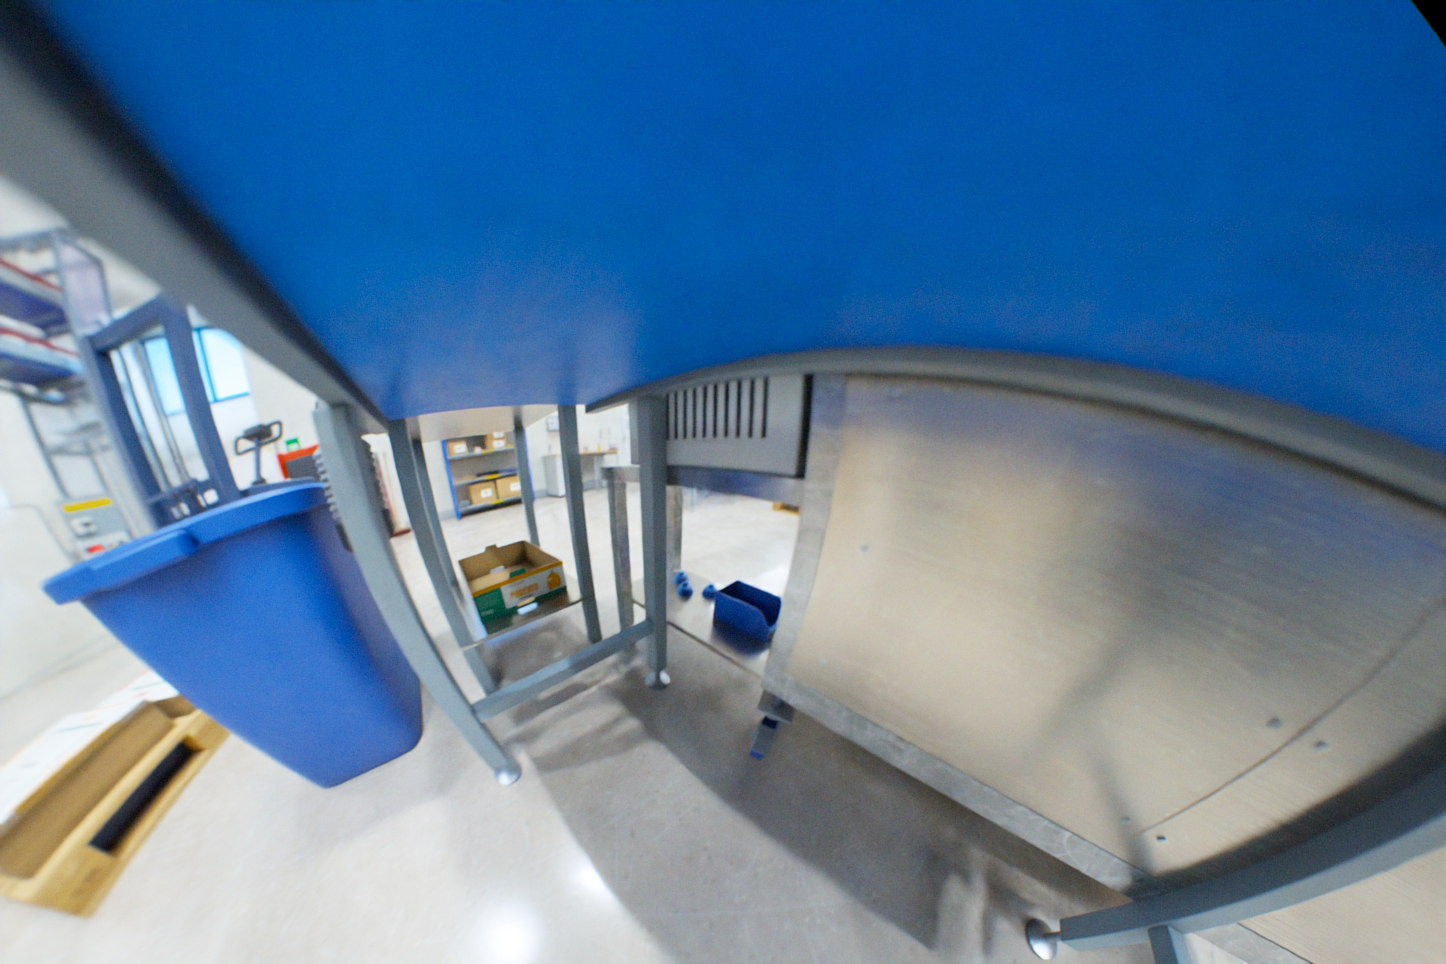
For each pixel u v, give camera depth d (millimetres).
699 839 397
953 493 179
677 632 982
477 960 186
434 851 318
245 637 186
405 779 429
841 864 315
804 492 312
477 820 393
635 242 79
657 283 117
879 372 185
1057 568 116
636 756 562
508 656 856
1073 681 112
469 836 361
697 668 817
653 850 381
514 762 515
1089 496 81
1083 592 99
